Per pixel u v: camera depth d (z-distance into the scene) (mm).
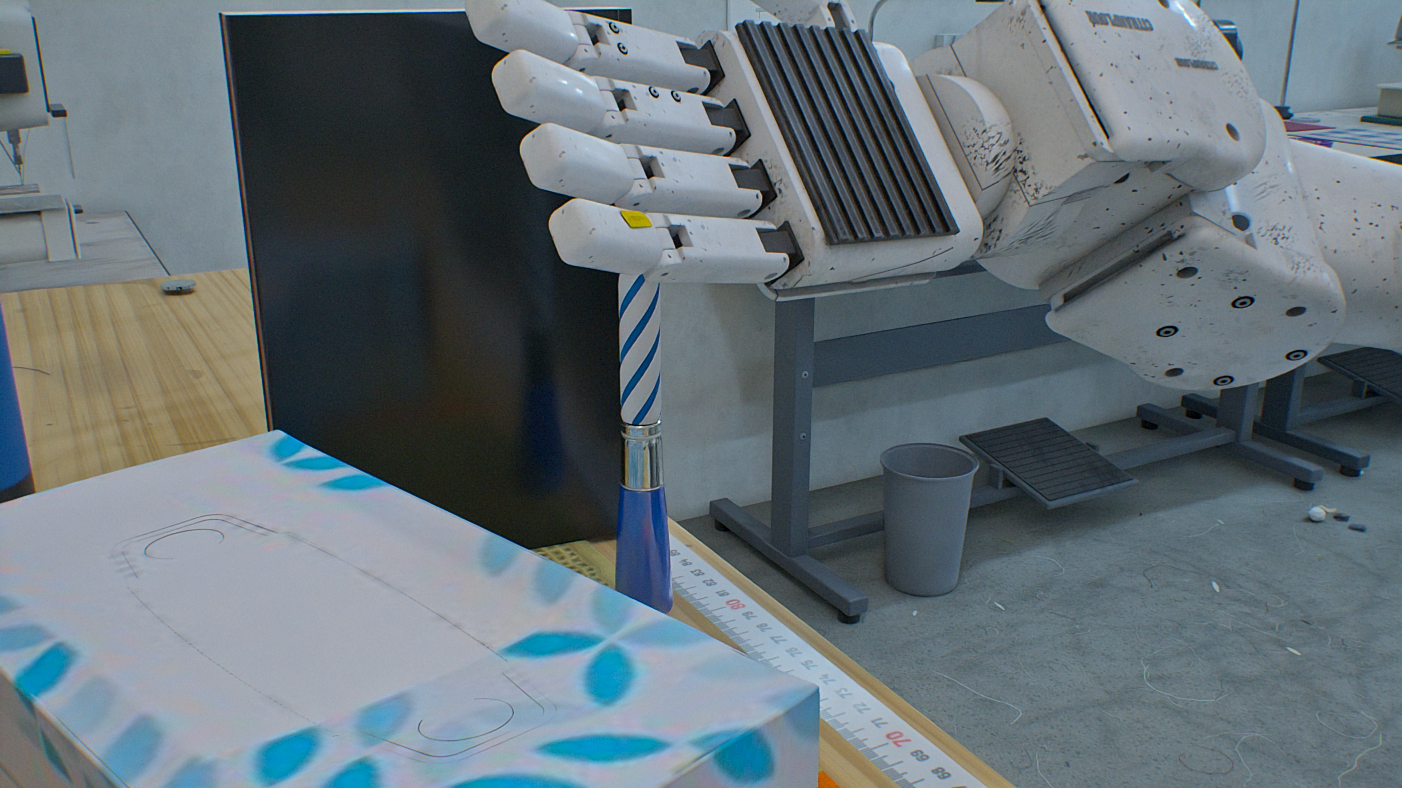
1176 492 2853
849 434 2871
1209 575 2466
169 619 294
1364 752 1914
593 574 495
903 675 2121
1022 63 403
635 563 453
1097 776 1857
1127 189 438
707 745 242
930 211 378
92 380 734
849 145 369
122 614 295
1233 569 2491
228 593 308
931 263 392
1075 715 2008
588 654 279
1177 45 435
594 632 288
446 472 490
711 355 2628
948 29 2687
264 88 423
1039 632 2257
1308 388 3550
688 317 2574
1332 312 471
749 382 2694
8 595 300
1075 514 2739
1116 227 456
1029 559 2533
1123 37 412
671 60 350
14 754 277
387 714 256
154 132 1997
